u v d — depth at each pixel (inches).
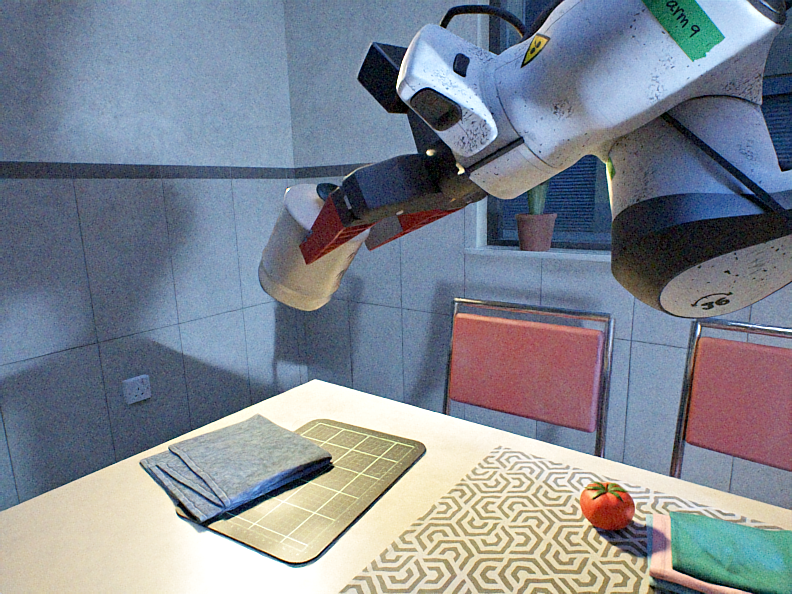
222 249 83.67
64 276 65.54
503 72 12.50
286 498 25.88
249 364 90.43
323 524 23.77
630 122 11.74
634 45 10.36
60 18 62.30
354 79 82.17
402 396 88.29
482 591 19.71
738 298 11.49
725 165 10.82
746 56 10.48
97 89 66.38
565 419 43.41
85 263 67.37
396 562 21.37
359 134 83.57
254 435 31.80
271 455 29.06
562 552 21.69
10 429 62.53
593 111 11.51
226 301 85.30
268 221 90.55
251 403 91.67
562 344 43.37
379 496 25.99
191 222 78.81
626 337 64.29
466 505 25.08
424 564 21.21
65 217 64.94
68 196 64.97
